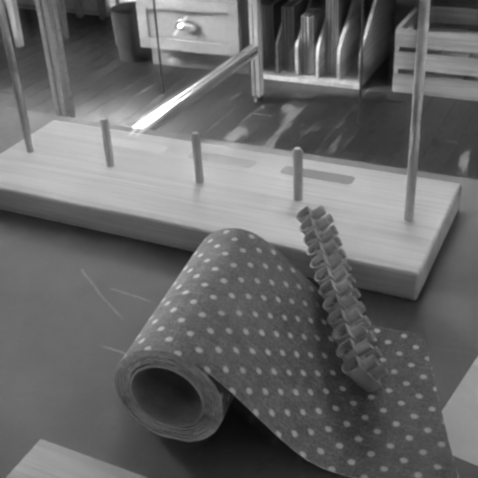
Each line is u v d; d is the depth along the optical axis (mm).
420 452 333
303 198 492
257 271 381
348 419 351
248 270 378
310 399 352
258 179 517
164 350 323
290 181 513
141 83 3176
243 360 337
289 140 2635
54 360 400
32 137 597
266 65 3169
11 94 3153
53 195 515
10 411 370
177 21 3127
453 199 481
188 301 351
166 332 333
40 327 424
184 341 328
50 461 326
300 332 376
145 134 590
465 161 2432
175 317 342
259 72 2874
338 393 363
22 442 353
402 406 357
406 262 425
